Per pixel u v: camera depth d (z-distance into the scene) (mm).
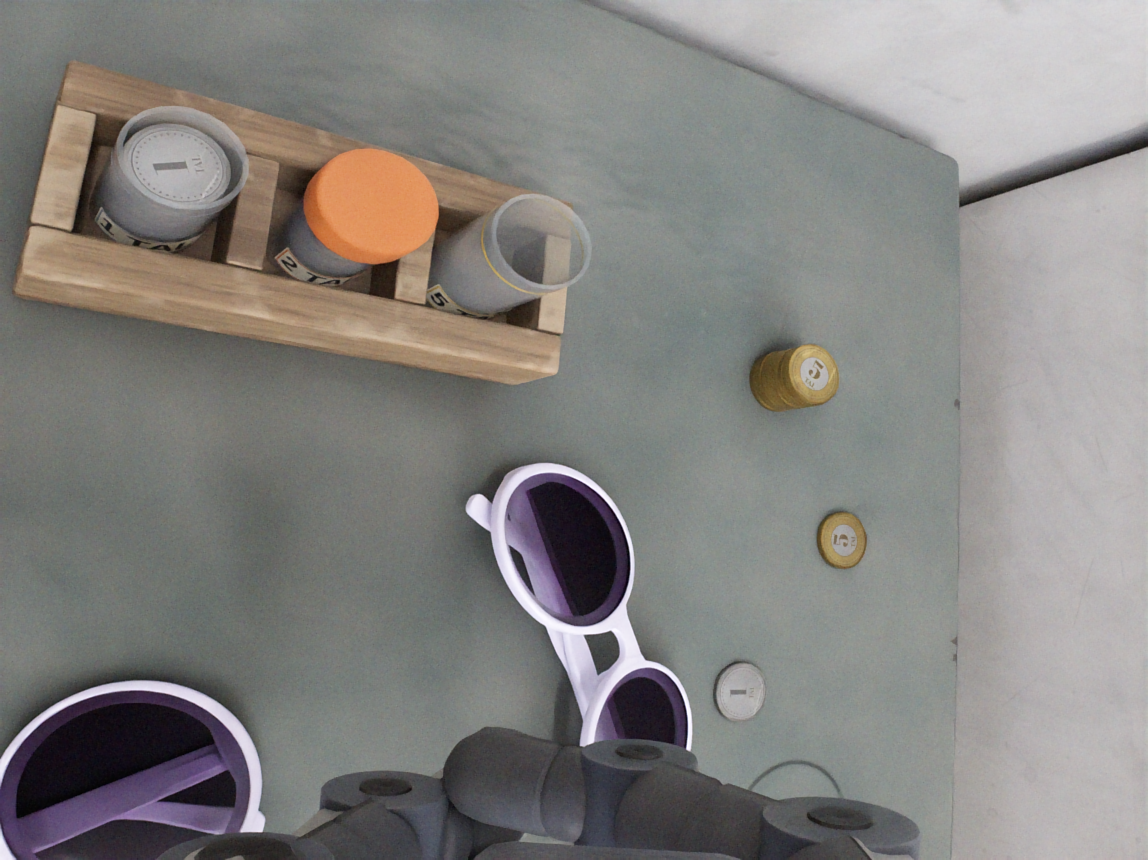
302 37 311
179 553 272
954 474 451
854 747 396
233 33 299
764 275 404
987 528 496
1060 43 402
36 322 260
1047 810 441
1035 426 484
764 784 369
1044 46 405
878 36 408
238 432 285
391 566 304
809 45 419
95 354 267
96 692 249
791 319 408
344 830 126
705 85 401
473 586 317
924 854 410
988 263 525
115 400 268
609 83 374
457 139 336
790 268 412
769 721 374
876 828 109
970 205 542
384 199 254
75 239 242
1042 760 448
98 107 249
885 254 446
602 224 364
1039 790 446
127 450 268
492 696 315
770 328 401
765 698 372
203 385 281
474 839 148
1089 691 436
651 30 390
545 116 357
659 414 366
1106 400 456
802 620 390
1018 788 455
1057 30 393
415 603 306
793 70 440
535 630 327
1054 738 445
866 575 412
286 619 285
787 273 411
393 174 257
